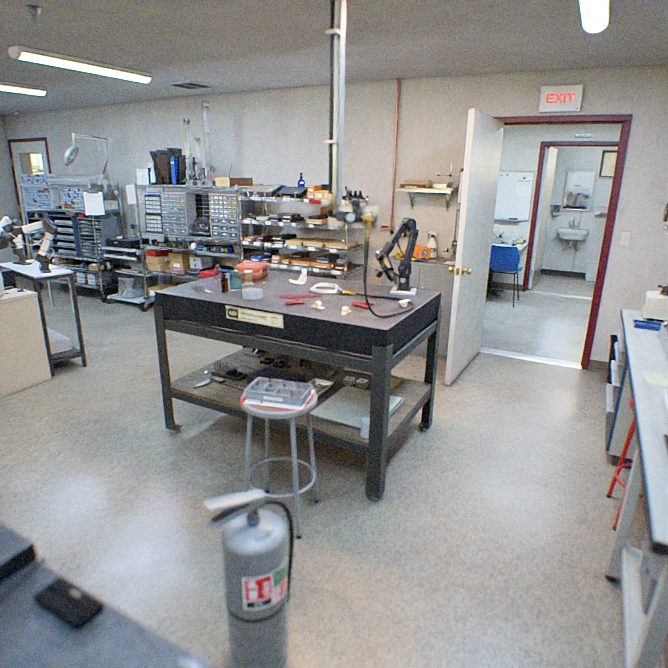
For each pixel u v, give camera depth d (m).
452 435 3.288
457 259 3.740
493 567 2.166
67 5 2.557
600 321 4.300
